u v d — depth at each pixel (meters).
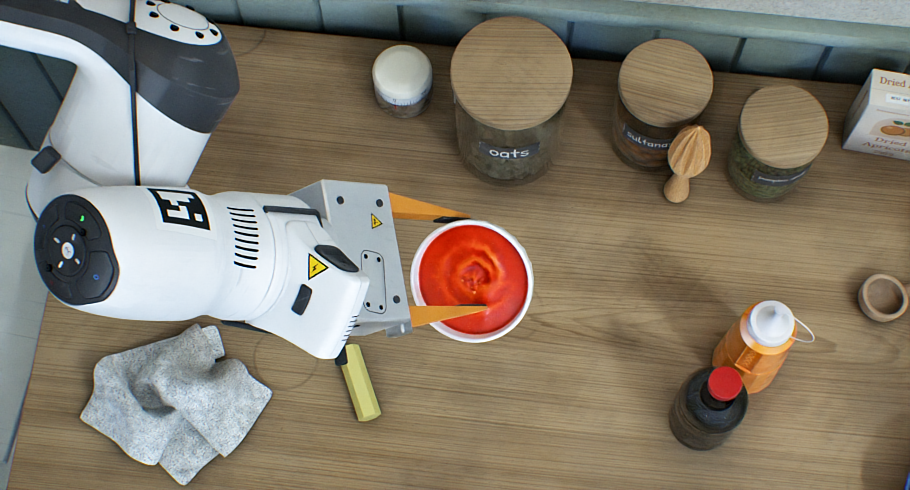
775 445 1.470
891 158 1.571
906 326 1.510
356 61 1.607
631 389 1.488
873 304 1.511
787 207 1.552
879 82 1.473
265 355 1.499
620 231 1.543
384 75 1.533
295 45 1.613
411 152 1.572
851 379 1.492
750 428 1.475
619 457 1.466
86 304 0.913
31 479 1.457
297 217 1.006
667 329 1.509
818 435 1.473
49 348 1.501
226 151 1.572
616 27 1.567
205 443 1.462
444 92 1.595
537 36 1.435
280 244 0.984
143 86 0.937
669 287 1.523
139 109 0.945
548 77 1.420
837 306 1.517
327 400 1.484
